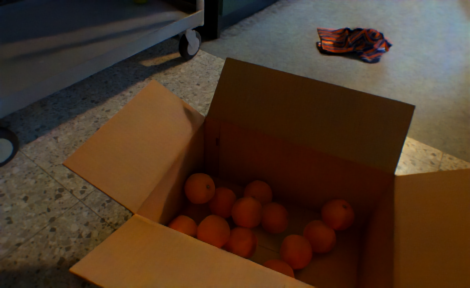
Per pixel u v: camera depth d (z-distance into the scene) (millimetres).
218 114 605
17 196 653
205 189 589
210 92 968
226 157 664
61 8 994
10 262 553
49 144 767
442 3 1718
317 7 1555
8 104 628
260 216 585
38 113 849
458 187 455
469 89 1076
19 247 574
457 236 403
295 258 531
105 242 382
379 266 467
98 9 1005
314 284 550
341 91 562
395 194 502
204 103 925
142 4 1056
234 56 1141
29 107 865
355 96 556
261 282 375
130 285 331
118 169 470
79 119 841
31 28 882
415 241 425
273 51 1188
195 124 590
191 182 591
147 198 471
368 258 531
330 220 577
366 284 499
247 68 603
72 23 920
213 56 1132
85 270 337
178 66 1068
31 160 727
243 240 550
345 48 1201
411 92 1039
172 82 995
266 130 583
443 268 381
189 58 1093
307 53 1193
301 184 630
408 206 472
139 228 419
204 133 637
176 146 543
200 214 640
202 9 995
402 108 537
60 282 534
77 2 1037
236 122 596
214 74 1044
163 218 562
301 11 1503
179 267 370
